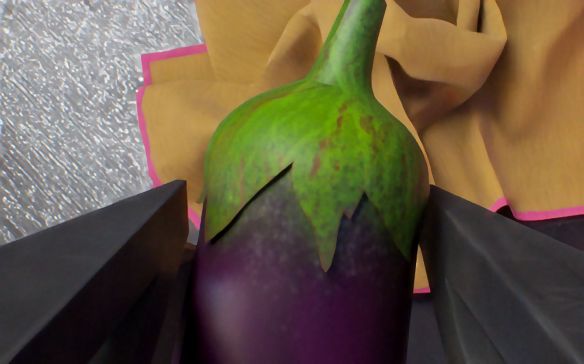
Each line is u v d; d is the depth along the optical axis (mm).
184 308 130
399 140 125
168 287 135
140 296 125
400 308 128
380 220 122
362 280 122
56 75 386
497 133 384
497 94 384
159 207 125
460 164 381
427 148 382
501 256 111
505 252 112
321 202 118
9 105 384
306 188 117
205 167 128
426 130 384
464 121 380
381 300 124
